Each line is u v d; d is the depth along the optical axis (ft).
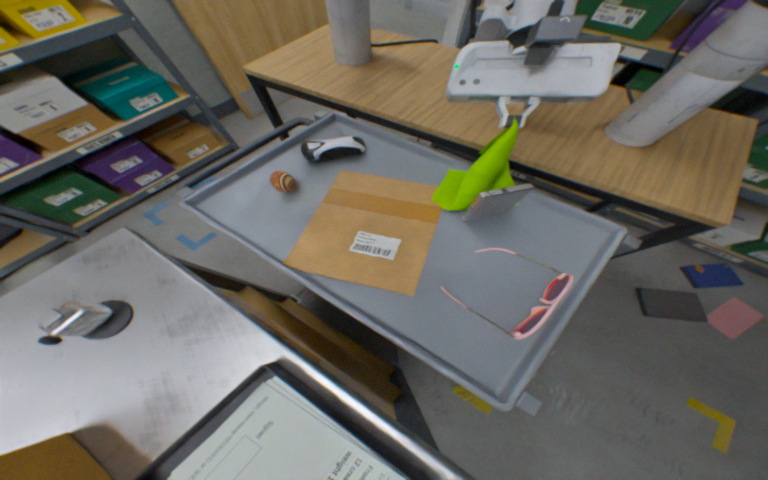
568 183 1.582
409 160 1.740
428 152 1.692
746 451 3.068
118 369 1.059
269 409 0.961
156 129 5.005
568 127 1.702
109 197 4.529
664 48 2.626
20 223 3.834
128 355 1.084
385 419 0.974
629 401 3.322
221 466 0.883
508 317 1.236
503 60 1.114
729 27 1.067
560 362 3.549
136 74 3.867
